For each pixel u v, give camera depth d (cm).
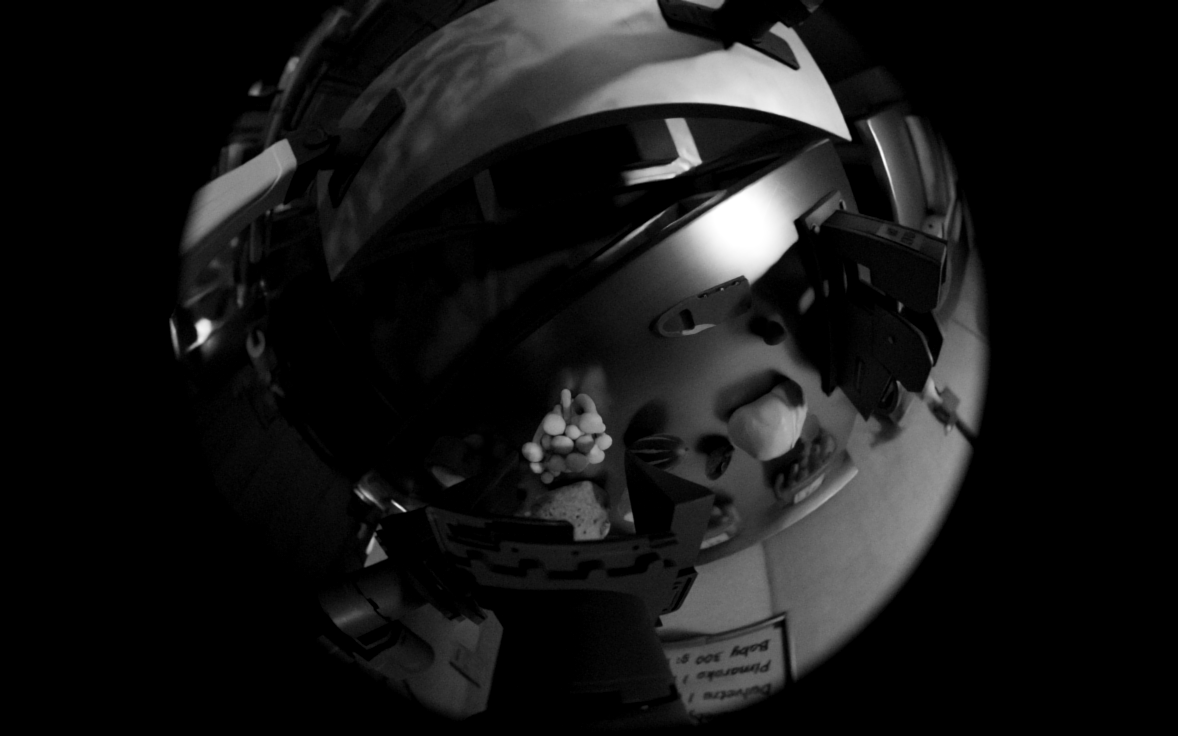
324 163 10.3
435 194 22.9
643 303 19.5
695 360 21.3
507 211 85.7
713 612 20.2
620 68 12.5
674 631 19.7
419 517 15.6
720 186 84.0
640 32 9.0
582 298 19.9
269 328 57.2
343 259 23.4
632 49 10.8
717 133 71.7
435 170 18.4
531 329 23.0
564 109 15.5
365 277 119.1
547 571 5.3
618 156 65.4
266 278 44.1
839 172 9.6
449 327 128.0
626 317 20.2
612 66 12.5
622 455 27.8
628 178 76.8
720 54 8.6
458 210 99.8
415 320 128.7
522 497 36.1
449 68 11.7
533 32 9.7
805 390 21.7
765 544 30.7
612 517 37.2
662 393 23.1
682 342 20.6
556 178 70.6
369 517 76.7
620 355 21.7
